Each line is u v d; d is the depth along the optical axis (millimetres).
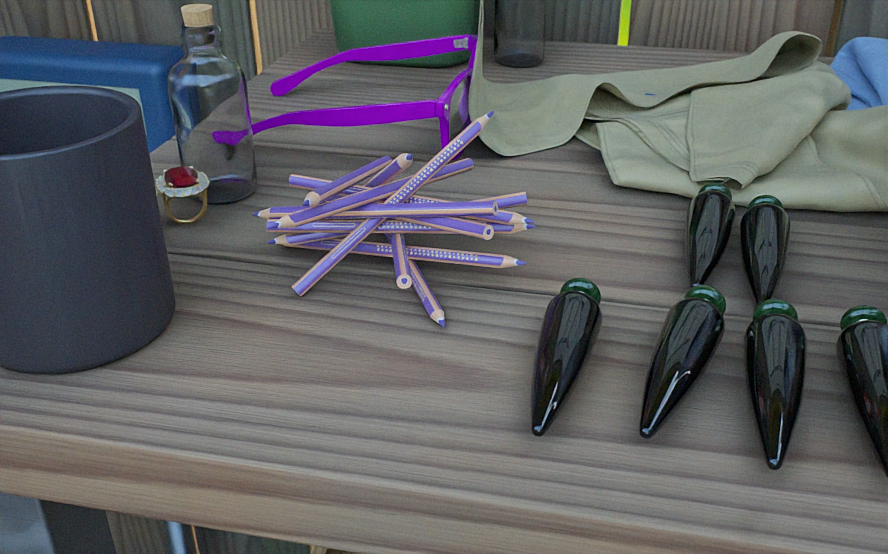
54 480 343
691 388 338
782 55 660
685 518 295
